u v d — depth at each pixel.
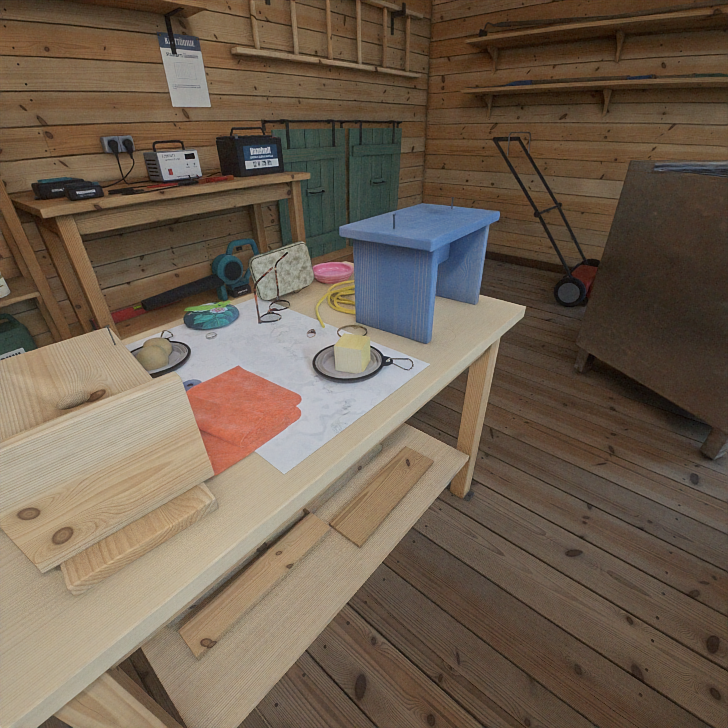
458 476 1.182
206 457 0.425
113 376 0.410
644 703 0.751
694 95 2.135
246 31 1.921
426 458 1.090
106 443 0.339
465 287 0.894
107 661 0.309
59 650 0.302
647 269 1.369
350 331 0.795
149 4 1.487
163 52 1.683
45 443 0.302
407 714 0.756
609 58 2.316
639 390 1.695
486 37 2.441
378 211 3.173
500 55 2.702
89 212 1.326
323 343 0.751
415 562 1.040
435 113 3.199
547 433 1.470
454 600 0.950
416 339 0.749
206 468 0.431
